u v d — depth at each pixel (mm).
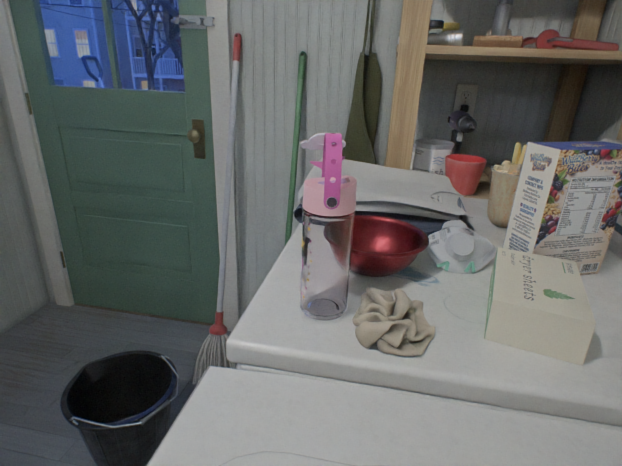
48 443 1366
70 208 1913
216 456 320
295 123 1474
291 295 549
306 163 1609
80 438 1389
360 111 1437
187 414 357
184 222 1835
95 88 1666
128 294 2041
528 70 1347
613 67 1137
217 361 1568
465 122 1143
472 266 626
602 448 341
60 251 2010
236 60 1469
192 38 1519
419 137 1491
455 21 1335
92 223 1928
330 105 1509
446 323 501
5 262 1868
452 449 334
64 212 1928
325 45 1437
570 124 1342
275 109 1554
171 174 1752
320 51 1447
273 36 1458
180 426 345
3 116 1782
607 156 556
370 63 1396
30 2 1585
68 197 1891
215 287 1922
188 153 1706
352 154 1491
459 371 422
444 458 326
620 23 1125
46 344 1835
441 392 423
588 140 1233
